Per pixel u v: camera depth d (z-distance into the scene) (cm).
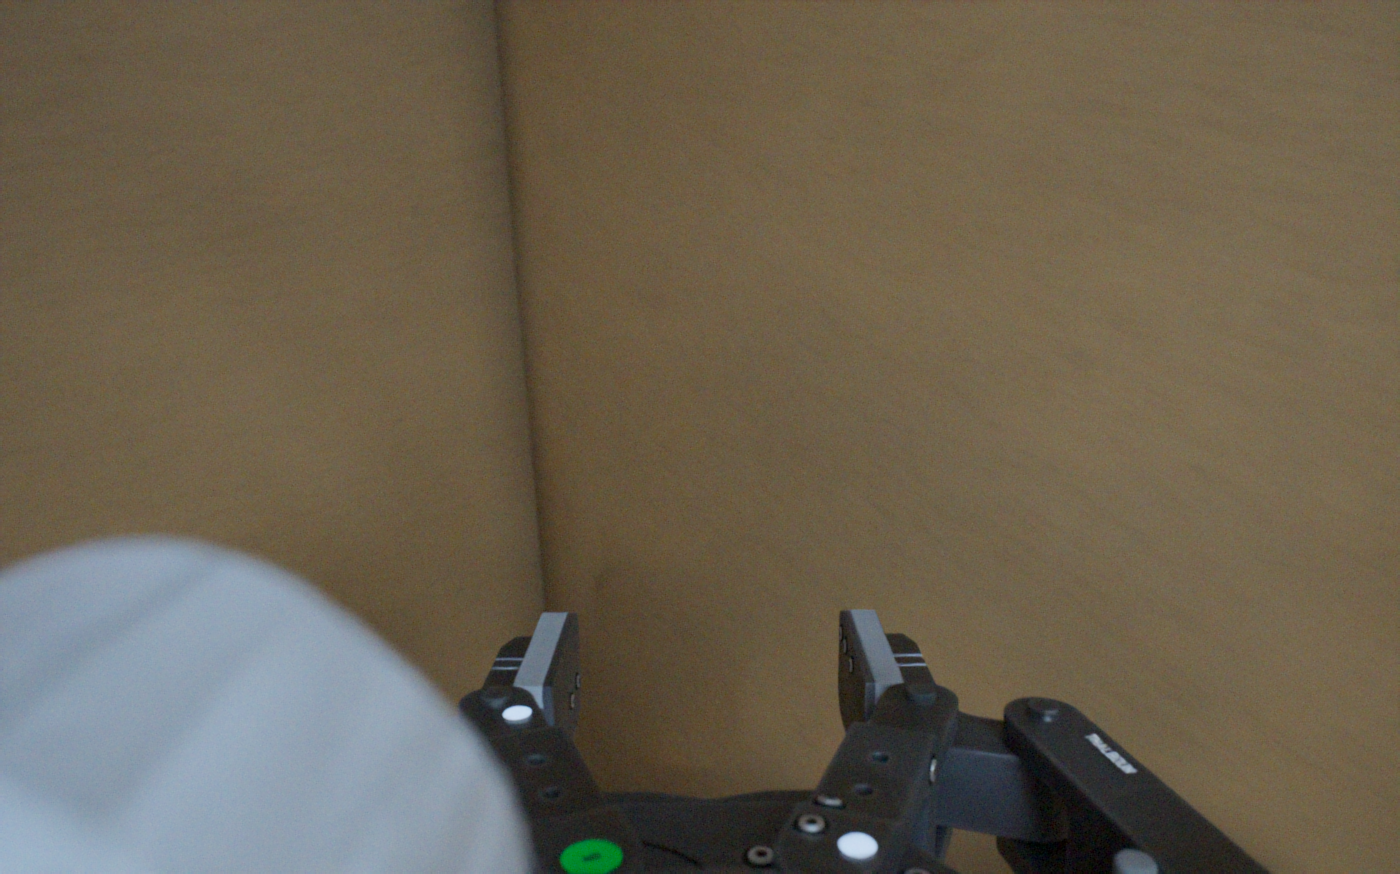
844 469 59.2
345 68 75.8
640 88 65.9
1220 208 36.8
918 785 13.9
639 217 70.4
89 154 68.9
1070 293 43.1
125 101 68.9
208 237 75.2
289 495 86.9
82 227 70.4
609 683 98.4
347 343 84.4
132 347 75.3
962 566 53.2
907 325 51.7
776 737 74.3
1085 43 39.4
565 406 89.2
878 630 20.3
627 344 76.8
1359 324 33.9
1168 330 39.8
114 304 73.5
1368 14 31.2
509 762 14.4
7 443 73.2
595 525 90.9
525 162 82.7
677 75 62.2
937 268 49.0
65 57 66.0
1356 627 36.8
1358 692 37.3
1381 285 33.0
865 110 50.0
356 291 83.0
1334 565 36.8
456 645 103.2
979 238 46.4
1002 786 16.6
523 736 15.1
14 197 67.5
